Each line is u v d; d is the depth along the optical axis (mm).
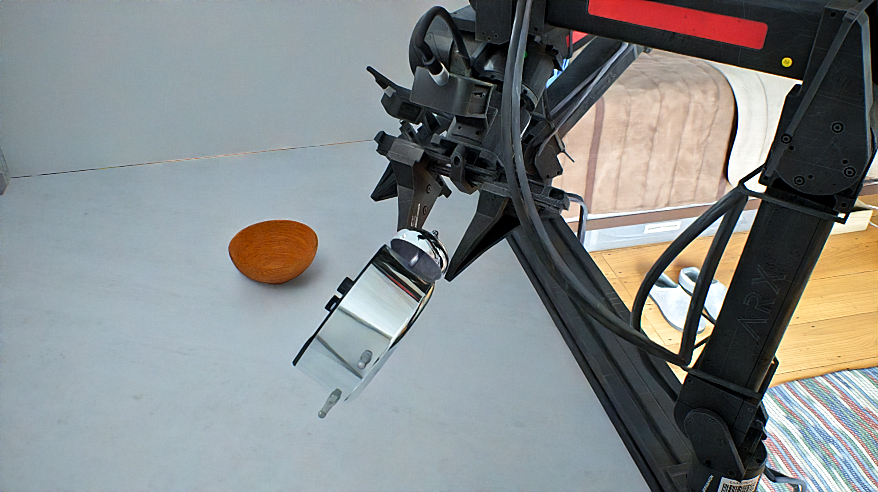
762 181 525
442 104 530
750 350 596
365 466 795
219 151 1366
